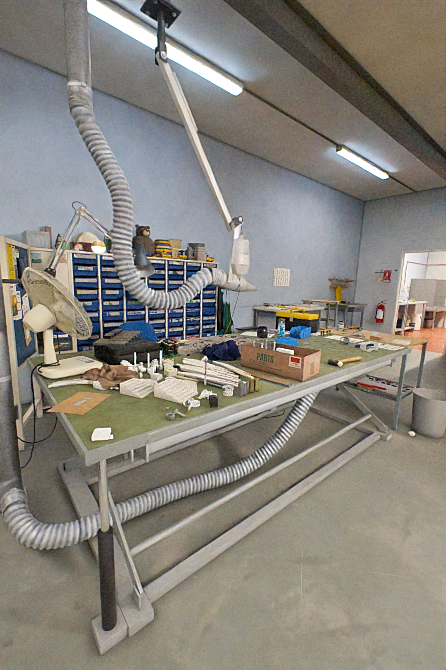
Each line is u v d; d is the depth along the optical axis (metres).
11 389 1.532
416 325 8.931
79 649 1.048
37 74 2.701
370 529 1.603
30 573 1.310
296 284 5.605
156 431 1.000
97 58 2.588
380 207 6.471
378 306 6.543
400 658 1.051
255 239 4.750
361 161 4.405
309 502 1.788
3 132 2.614
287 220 5.167
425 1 1.980
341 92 2.602
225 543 1.442
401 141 3.446
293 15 2.072
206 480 1.830
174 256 3.752
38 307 1.424
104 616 1.056
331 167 4.837
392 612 1.199
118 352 1.668
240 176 4.362
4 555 1.390
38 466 2.046
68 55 1.304
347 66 2.546
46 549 1.428
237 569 1.358
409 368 4.794
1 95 2.568
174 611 1.178
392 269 6.394
